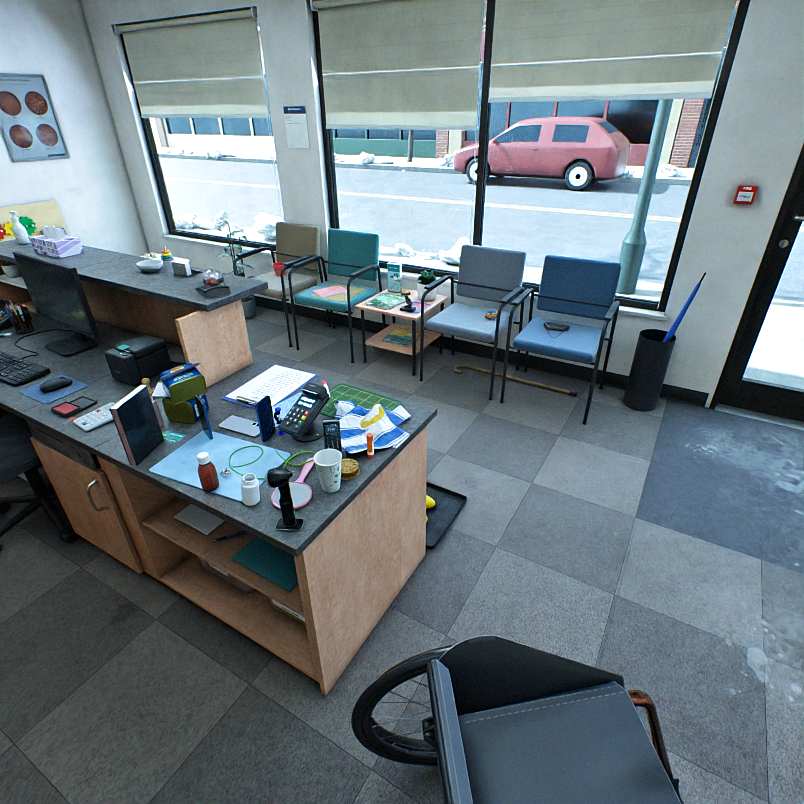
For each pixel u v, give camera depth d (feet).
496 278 11.185
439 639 6.056
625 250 16.116
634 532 7.509
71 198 15.409
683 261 9.541
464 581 6.782
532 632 6.120
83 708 5.434
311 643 5.091
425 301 11.951
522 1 9.146
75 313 7.138
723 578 6.774
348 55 11.214
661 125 14.324
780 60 7.706
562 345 9.673
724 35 7.987
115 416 4.823
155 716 5.349
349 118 11.860
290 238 13.801
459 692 3.802
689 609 6.371
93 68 15.060
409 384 11.553
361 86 11.367
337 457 4.731
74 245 8.192
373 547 5.593
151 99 14.798
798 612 6.320
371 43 10.845
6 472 6.594
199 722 5.289
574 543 7.337
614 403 10.702
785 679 5.600
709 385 10.290
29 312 9.007
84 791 4.782
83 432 5.673
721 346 9.857
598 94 9.164
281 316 15.390
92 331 7.098
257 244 15.315
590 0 8.646
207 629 6.220
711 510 7.889
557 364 11.784
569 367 11.664
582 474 8.686
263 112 13.011
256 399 6.225
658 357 9.759
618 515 7.819
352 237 12.735
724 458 9.020
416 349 11.874
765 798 4.662
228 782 4.820
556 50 9.195
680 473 8.675
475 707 3.840
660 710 5.329
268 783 4.807
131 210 17.064
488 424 10.073
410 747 4.785
